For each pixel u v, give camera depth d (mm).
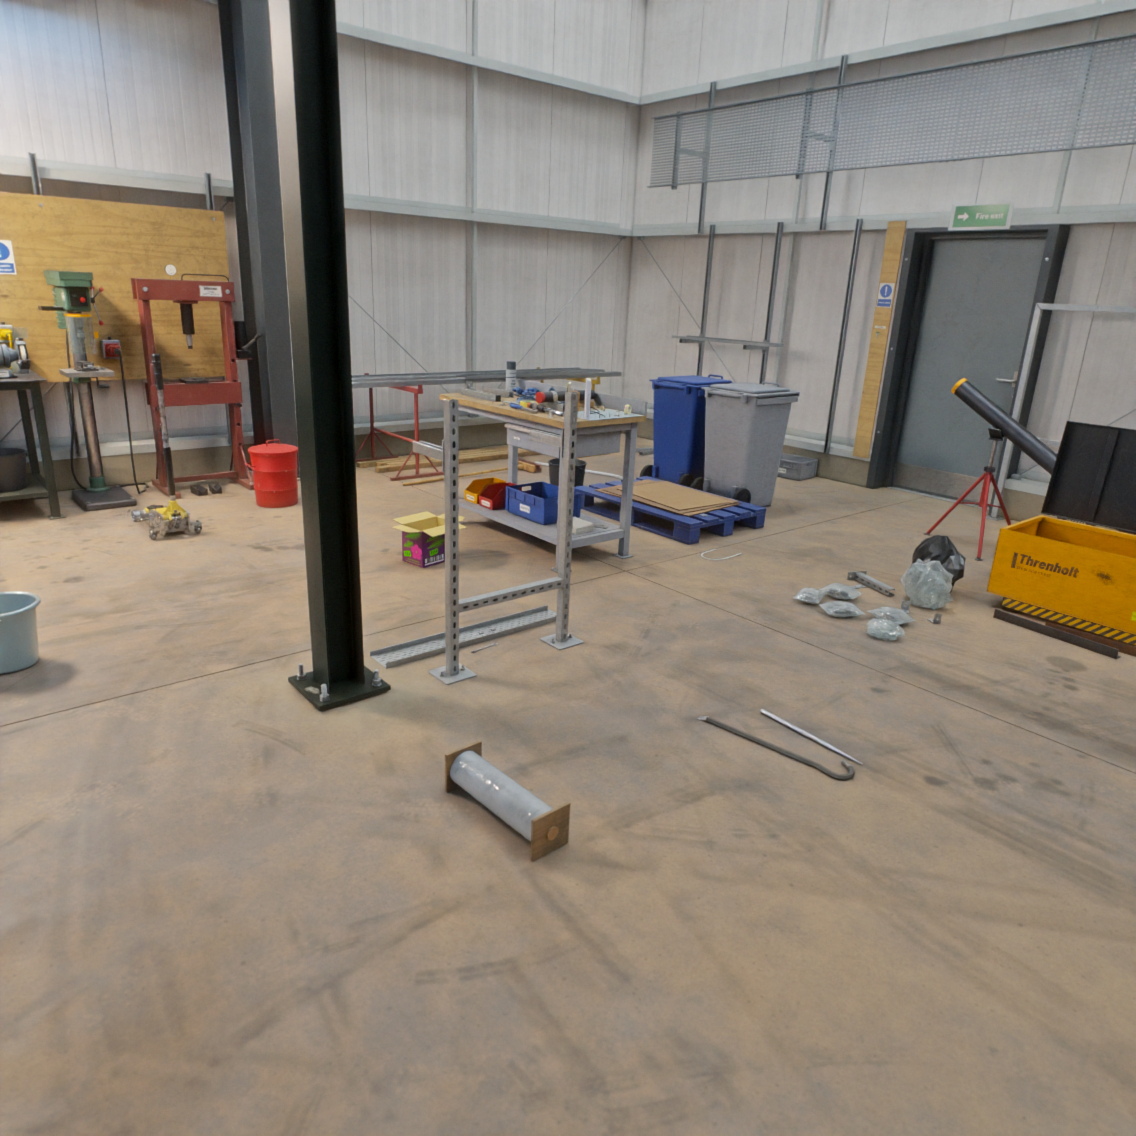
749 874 2336
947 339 6730
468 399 5168
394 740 2945
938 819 2621
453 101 7389
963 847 2490
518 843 2426
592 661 3638
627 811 2597
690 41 8090
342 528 3117
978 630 4164
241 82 6003
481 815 2548
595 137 8469
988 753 3020
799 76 7274
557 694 3328
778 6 7310
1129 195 5584
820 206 7337
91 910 2106
